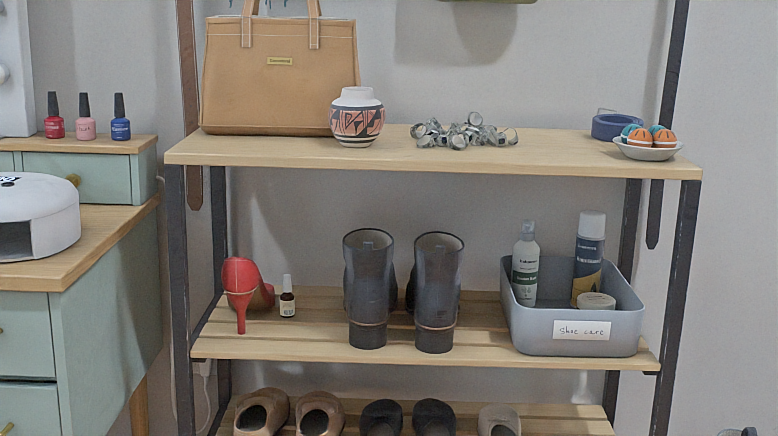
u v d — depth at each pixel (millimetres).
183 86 1497
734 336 1674
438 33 1514
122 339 1396
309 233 1620
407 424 1584
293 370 1701
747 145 1566
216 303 1542
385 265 1309
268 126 1354
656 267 1634
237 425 1504
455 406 1657
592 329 1309
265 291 1441
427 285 1309
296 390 1713
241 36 1319
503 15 1504
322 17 1405
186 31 1467
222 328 1402
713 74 1530
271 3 1501
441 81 1538
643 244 1621
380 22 1509
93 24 1513
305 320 1446
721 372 1696
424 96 1545
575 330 1310
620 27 1508
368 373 1701
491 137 1354
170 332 1627
